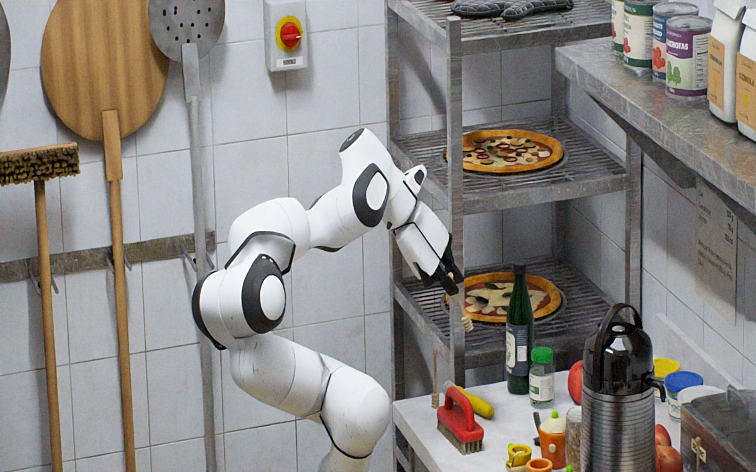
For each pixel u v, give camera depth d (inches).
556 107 219.93
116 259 208.92
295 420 222.19
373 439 171.44
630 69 183.77
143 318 214.62
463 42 194.34
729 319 187.42
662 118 170.86
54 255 210.03
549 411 191.28
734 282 185.82
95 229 211.08
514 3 200.31
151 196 212.19
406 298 214.34
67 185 209.26
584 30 197.88
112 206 208.00
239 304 164.04
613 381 165.75
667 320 199.53
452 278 183.38
